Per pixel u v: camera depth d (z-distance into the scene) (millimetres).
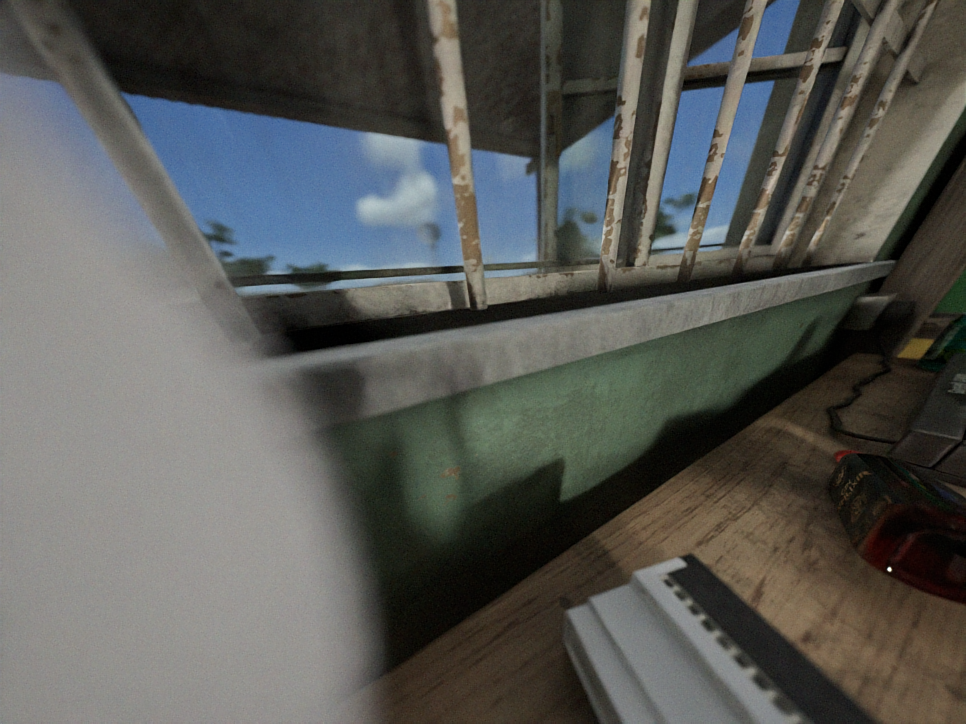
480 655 141
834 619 143
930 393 276
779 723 72
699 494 228
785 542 183
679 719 80
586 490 260
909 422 254
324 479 119
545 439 190
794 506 209
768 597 154
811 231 494
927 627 137
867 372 430
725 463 261
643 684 87
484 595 244
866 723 70
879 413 319
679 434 327
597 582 169
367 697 129
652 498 228
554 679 130
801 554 175
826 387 393
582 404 195
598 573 174
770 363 397
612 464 265
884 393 363
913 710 113
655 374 232
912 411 305
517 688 128
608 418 223
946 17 344
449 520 174
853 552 174
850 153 434
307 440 108
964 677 120
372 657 196
